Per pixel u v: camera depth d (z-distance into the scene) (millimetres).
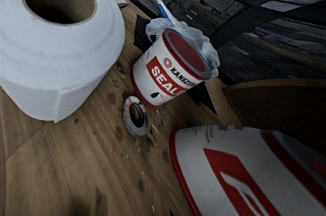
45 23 67
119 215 70
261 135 71
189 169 88
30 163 75
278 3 473
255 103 171
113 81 160
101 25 86
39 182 70
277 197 61
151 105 143
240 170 69
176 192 87
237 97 190
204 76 90
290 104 154
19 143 82
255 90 179
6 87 51
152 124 127
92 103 129
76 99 64
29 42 54
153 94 133
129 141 108
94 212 68
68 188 72
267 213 63
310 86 156
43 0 130
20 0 75
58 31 66
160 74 122
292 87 161
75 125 107
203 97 183
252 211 65
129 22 314
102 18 94
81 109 120
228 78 634
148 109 142
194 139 94
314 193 58
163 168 96
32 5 111
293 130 144
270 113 158
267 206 63
